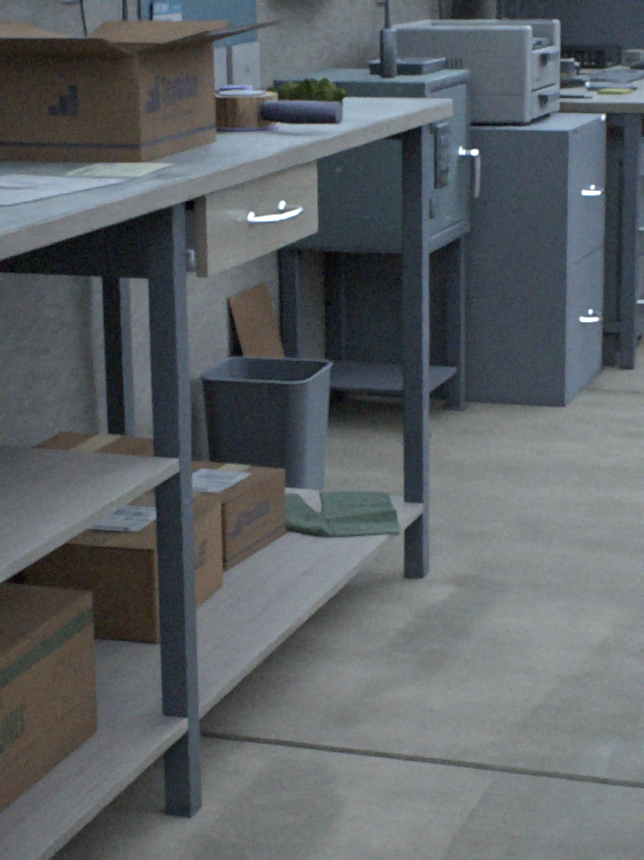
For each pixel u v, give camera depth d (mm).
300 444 4463
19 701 2624
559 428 5179
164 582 2861
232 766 3111
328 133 3216
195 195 2698
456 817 2922
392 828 2889
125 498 2649
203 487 3629
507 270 5372
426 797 2990
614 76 6387
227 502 3538
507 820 2910
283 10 5035
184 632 2868
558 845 2829
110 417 4138
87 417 4130
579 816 2920
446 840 2849
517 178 5309
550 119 5527
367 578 4003
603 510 4446
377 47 5753
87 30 4023
